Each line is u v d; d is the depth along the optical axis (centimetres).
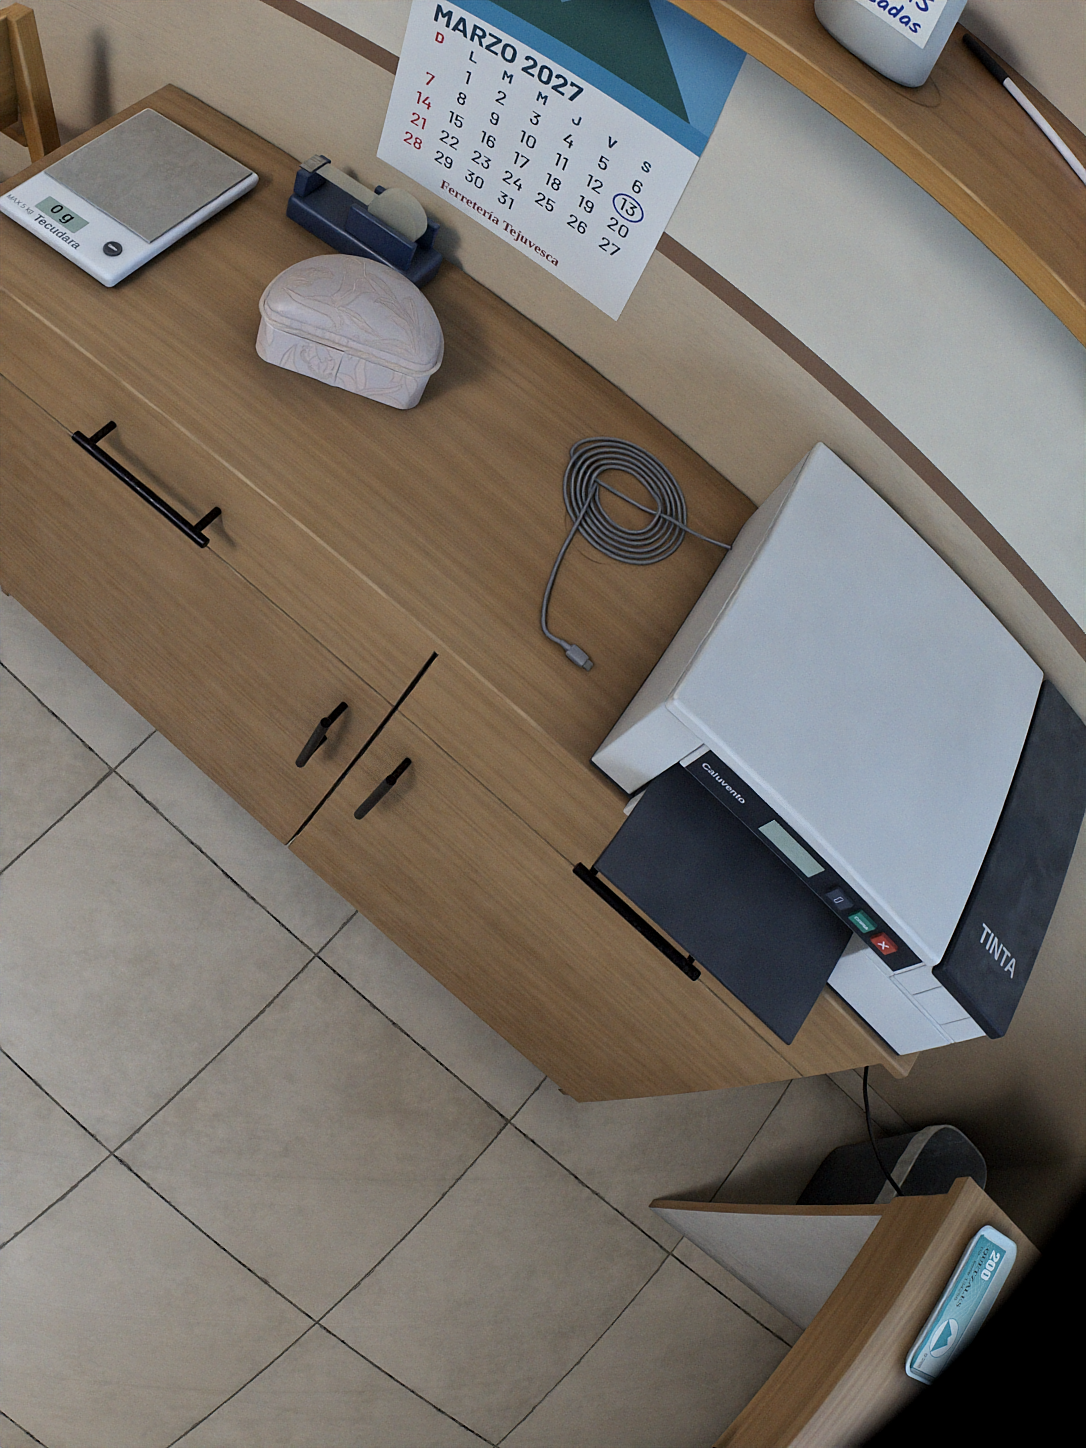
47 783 158.0
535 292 95.7
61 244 98.1
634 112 73.7
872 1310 57.9
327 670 102.1
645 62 69.7
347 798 118.3
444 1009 140.9
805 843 60.6
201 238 101.3
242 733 129.5
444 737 93.0
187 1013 141.8
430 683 89.1
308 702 109.9
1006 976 51.5
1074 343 51.0
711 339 82.2
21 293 97.8
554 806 85.6
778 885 66.5
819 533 69.3
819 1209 83.7
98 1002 142.6
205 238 101.3
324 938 146.6
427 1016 140.5
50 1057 138.8
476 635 81.9
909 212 58.5
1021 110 40.9
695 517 87.2
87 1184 129.8
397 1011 141.1
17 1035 140.2
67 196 100.9
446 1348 114.8
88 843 153.7
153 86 116.9
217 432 90.7
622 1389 107.3
